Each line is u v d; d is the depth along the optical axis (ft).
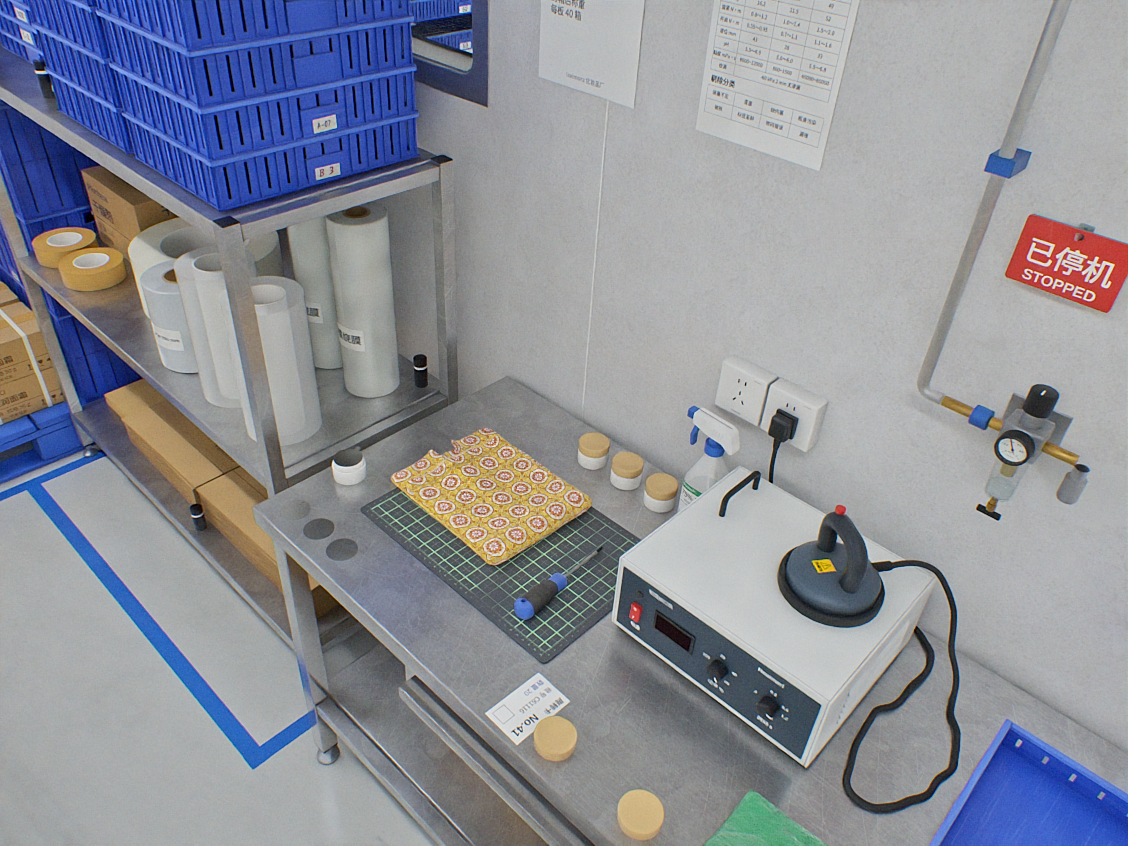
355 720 5.806
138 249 6.717
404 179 5.067
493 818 5.318
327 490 5.032
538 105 4.913
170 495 7.668
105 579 7.578
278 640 7.166
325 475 5.134
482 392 5.896
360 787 6.188
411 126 5.152
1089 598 3.825
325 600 6.648
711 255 4.496
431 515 4.899
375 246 5.508
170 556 7.837
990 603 4.186
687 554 4.091
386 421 5.973
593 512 4.992
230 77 4.274
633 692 4.044
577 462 5.359
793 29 3.696
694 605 3.842
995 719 4.035
